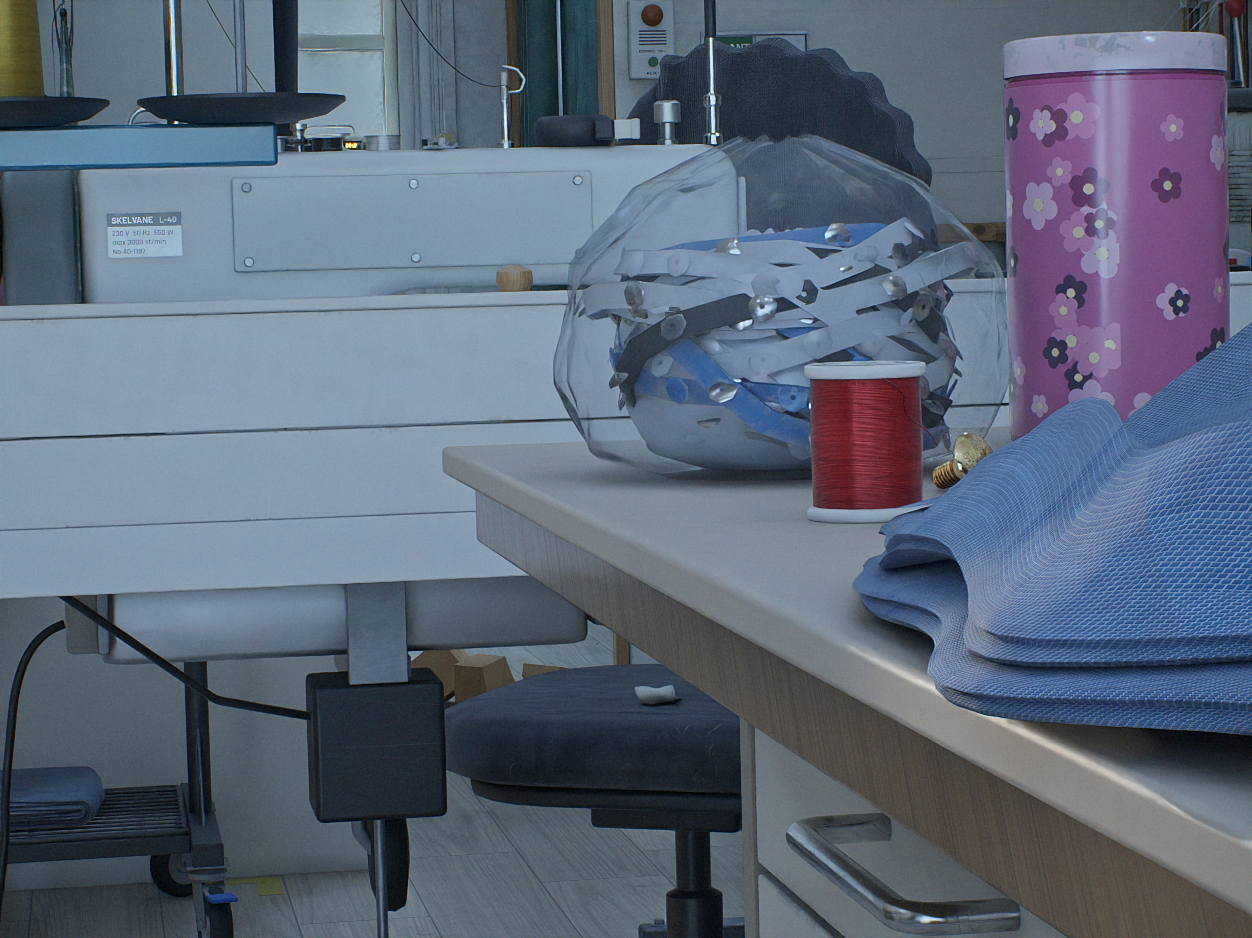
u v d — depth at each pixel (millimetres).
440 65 8086
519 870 4624
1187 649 454
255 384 1813
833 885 1159
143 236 2107
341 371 1821
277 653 2107
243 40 1839
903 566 654
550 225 2153
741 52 2934
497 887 4502
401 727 2102
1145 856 444
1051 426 586
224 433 1812
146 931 4264
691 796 2629
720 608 737
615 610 959
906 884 1053
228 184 2116
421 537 1835
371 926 4258
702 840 2798
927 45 6799
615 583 957
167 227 2110
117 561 1805
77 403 1795
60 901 4484
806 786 1198
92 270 2106
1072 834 514
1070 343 1184
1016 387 1211
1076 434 565
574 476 1105
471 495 1839
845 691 618
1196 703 443
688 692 2788
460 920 4282
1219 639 449
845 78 2902
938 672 500
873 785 646
